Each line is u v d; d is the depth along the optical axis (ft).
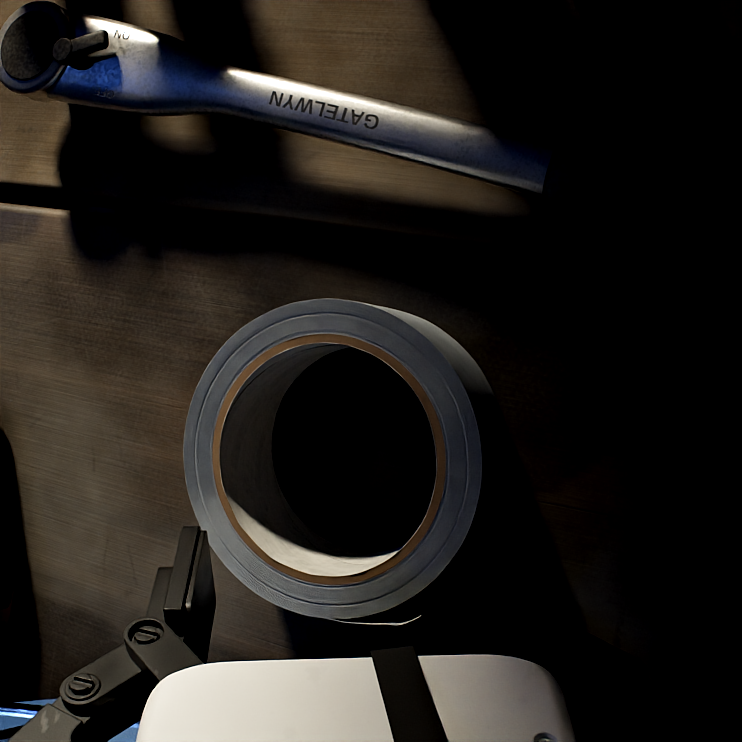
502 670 0.672
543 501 1.070
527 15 1.073
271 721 0.622
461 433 0.953
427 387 0.966
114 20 1.168
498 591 0.857
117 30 1.150
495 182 1.017
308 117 1.072
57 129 1.307
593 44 1.046
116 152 1.270
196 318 1.227
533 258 1.125
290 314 1.019
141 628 0.756
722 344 1.000
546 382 1.069
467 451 0.952
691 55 1.007
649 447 1.028
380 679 0.658
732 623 0.993
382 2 1.136
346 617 0.997
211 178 1.218
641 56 1.027
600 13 1.043
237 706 0.639
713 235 0.918
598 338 1.048
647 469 1.029
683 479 1.015
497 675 0.666
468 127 1.015
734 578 0.994
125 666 0.736
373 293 1.142
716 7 0.996
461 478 0.954
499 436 1.053
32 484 1.323
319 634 1.166
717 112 0.998
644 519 1.030
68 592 1.302
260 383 1.082
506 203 1.083
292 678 0.667
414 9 1.121
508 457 1.084
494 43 1.087
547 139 1.066
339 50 1.156
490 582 0.908
